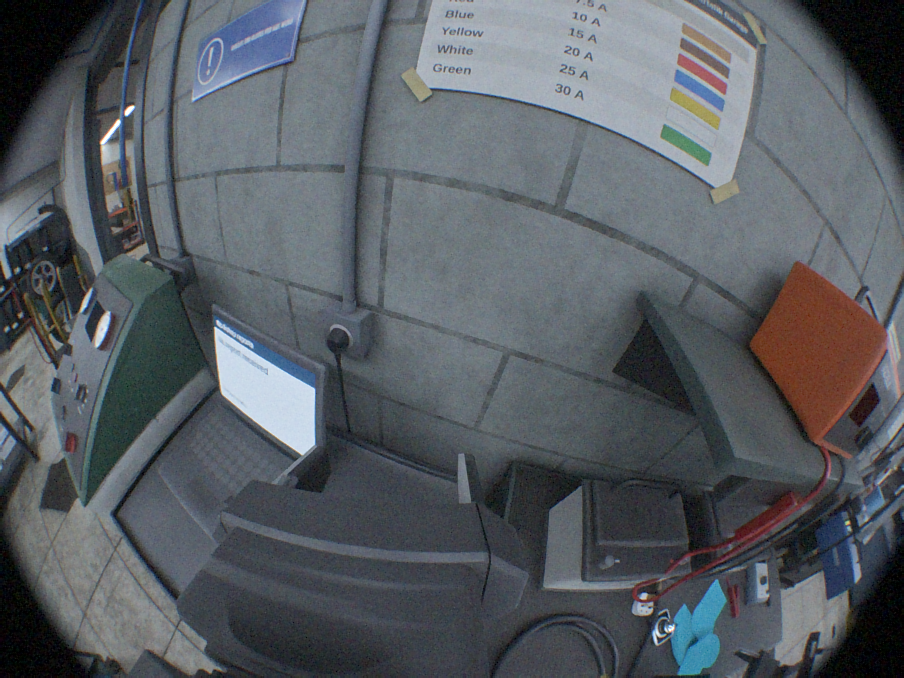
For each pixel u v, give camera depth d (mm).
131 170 2074
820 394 107
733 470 109
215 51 178
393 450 734
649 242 276
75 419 178
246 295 539
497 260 354
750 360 235
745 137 138
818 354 118
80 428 175
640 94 173
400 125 274
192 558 217
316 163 325
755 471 104
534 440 548
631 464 521
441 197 323
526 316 391
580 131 229
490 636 287
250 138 308
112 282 313
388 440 707
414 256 383
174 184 393
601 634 276
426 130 273
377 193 338
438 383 521
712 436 131
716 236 233
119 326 263
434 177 309
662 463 495
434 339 462
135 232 2696
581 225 295
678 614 270
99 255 791
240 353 366
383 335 488
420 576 56
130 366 285
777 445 113
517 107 232
